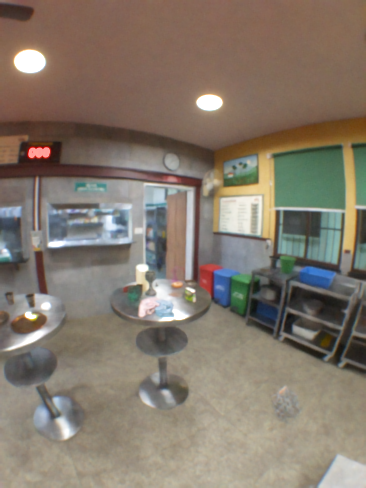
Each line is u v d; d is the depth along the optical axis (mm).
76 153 2225
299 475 449
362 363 1155
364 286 1564
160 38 879
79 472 511
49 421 821
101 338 2156
